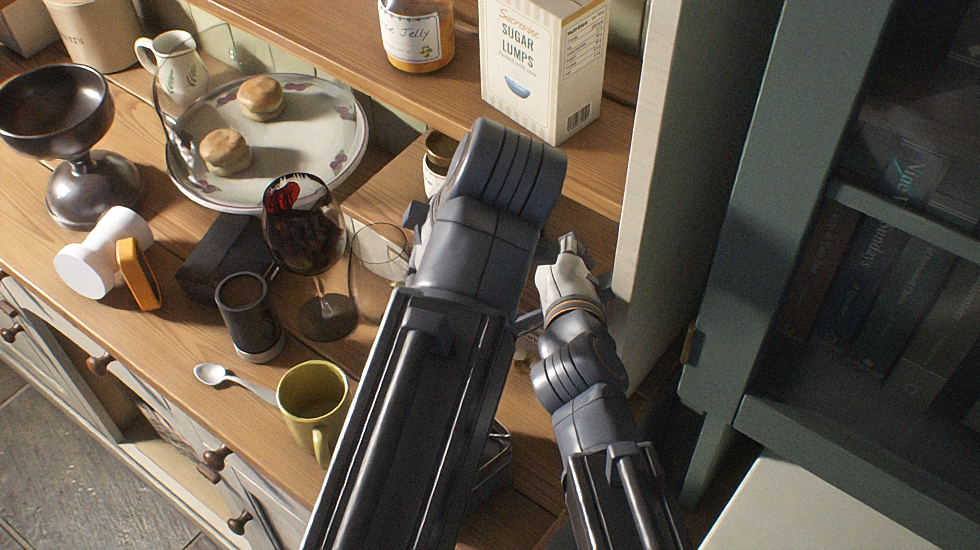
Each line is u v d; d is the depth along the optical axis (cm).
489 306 52.2
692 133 76.1
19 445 207.9
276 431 105.4
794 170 48.5
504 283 53.7
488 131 56.0
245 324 105.0
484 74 85.4
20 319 164.3
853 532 88.5
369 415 50.1
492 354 50.7
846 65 42.5
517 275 54.6
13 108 119.7
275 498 122.9
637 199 76.1
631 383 103.6
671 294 98.3
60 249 124.2
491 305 52.9
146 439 195.5
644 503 61.2
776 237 52.6
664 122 68.9
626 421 71.9
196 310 116.9
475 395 49.8
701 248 99.3
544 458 102.1
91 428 200.0
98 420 188.4
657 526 60.1
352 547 43.8
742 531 88.9
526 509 98.3
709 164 85.2
